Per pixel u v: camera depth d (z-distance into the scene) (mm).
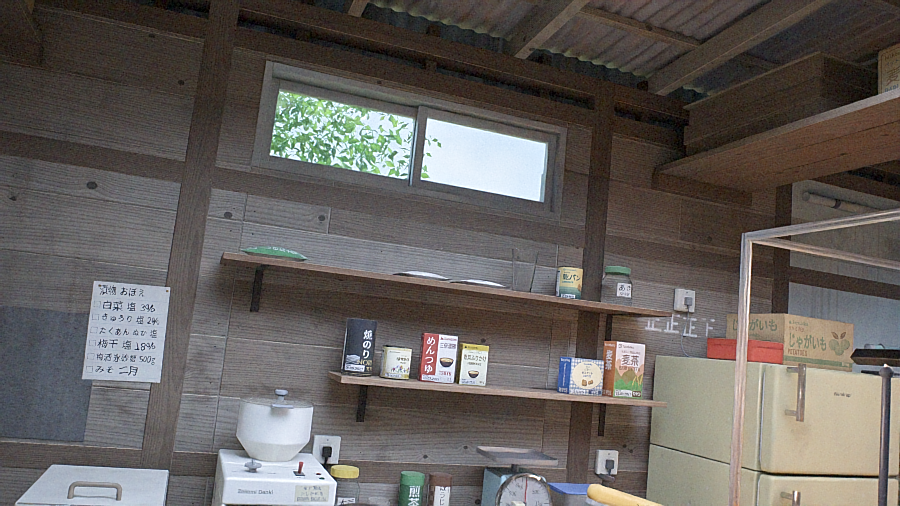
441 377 2177
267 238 2169
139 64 2083
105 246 2006
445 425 2312
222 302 2106
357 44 2391
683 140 2757
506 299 2352
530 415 2421
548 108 2556
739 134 2340
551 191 2564
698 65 2501
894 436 2158
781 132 2089
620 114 2804
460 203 2406
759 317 2351
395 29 2376
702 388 2297
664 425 2451
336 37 2351
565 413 2470
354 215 2272
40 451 1897
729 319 2479
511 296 2204
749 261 1839
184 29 2135
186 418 2039
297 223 2206
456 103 2433
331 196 2248
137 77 2077
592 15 2374
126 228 2030
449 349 2193
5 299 1905
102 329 1979
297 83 2315
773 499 1969
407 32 2390
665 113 2741
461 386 2115
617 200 2626
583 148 2595
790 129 2057
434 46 2421
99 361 1969
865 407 2125
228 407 2083
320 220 2232
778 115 2188
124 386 1990
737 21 2409
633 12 2391
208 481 2045
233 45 2182
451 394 2329
